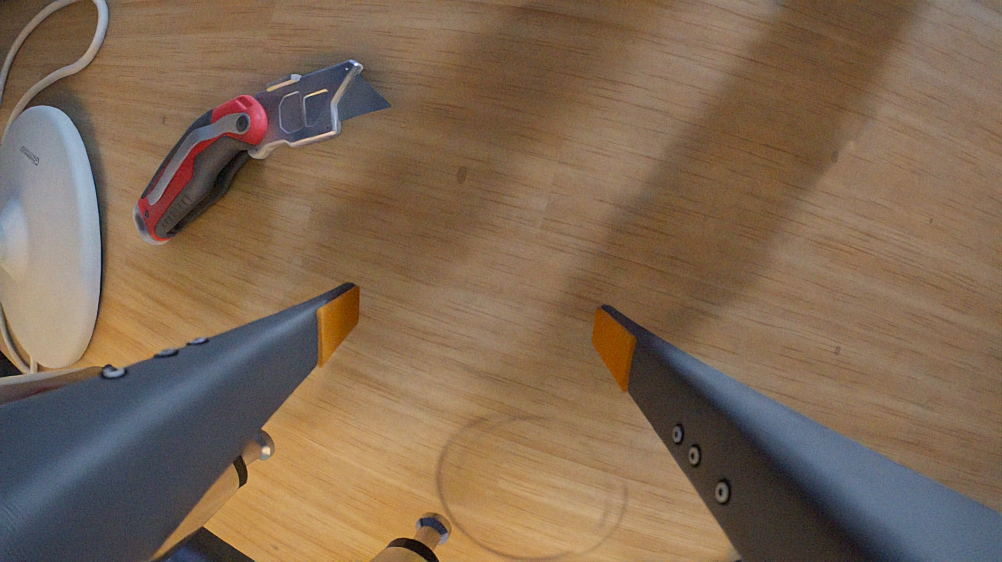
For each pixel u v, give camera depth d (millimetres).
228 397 52
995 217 120
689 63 145
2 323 294
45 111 218
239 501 230
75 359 247
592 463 173
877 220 134
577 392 171
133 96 214
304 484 213
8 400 127
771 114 140
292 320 77
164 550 117
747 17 136
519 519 185
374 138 178
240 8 187
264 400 64
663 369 76
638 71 150
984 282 124
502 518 187
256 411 61
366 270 186
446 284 178
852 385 144
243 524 233
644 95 150
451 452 188
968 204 123
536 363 173
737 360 154
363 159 180
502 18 159
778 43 135
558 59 156
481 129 167
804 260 144
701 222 152
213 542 315
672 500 167
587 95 155
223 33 191
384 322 187
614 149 156
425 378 186
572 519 179
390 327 187
